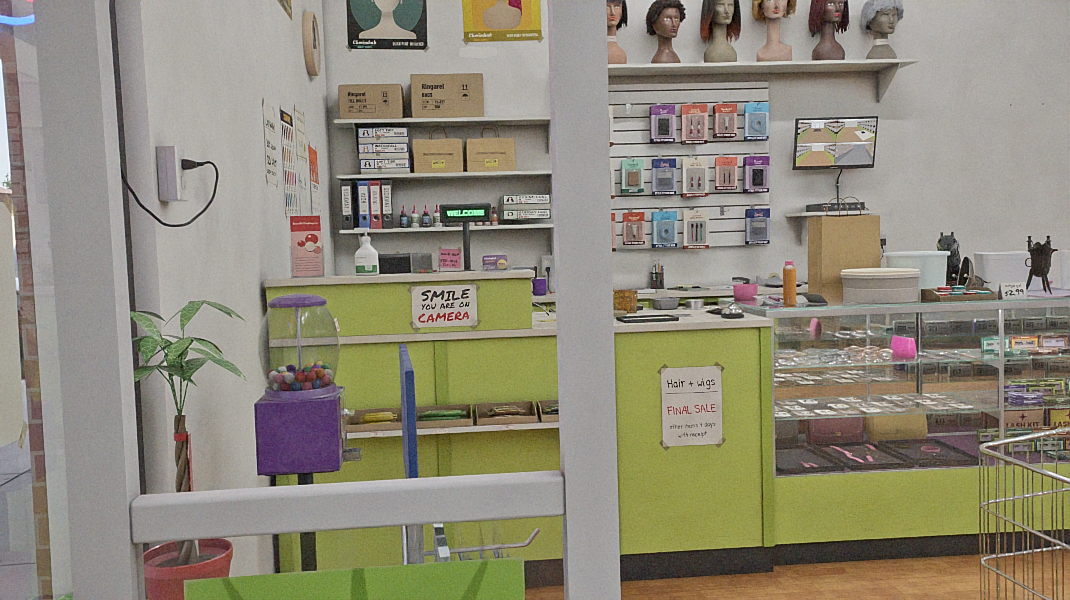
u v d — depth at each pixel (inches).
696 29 206.99
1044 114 216.16
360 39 199.98
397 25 200.47
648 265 209.57
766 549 127.20
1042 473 59.46
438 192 203.87
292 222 119.06
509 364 121.69
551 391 122.48
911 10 211.45
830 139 205.50
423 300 119.31
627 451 124.04
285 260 137.64
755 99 208.53
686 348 123.87
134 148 74.59
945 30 212.54
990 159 215.66
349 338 118.72
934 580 123.43
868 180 213.21
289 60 149.49
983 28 213.36
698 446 124.95
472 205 127.56
